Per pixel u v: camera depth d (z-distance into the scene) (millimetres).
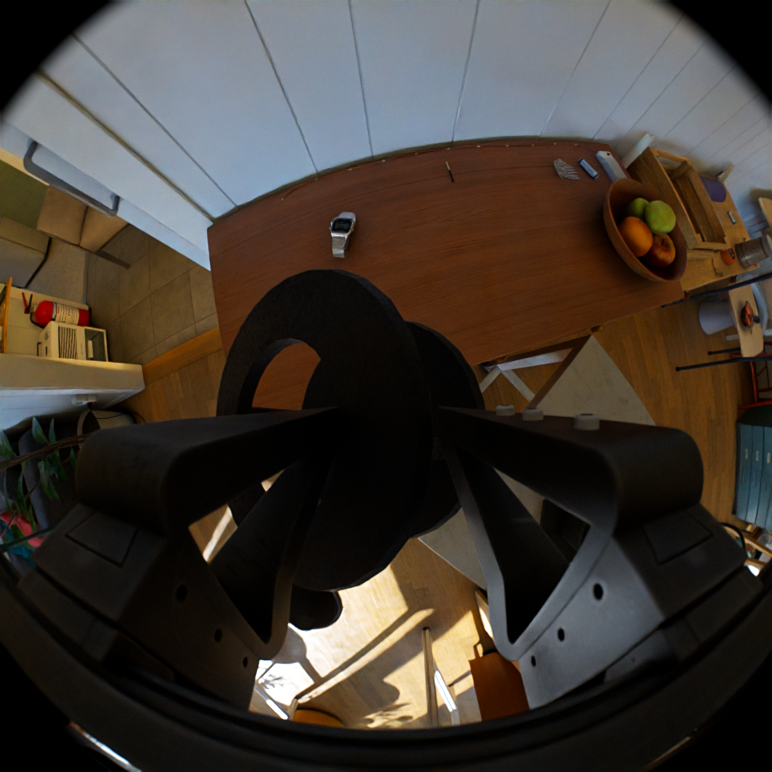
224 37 124
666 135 335
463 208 415
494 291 414
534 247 411
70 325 953
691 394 1134
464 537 460
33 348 815
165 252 1249
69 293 1294
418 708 1189
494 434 57
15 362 473
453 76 265
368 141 386
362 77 249
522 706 655
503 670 904
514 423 52
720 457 1115
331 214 423
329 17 142
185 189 333
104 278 1272
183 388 1238
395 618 1197
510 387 1181
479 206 414
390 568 1198
